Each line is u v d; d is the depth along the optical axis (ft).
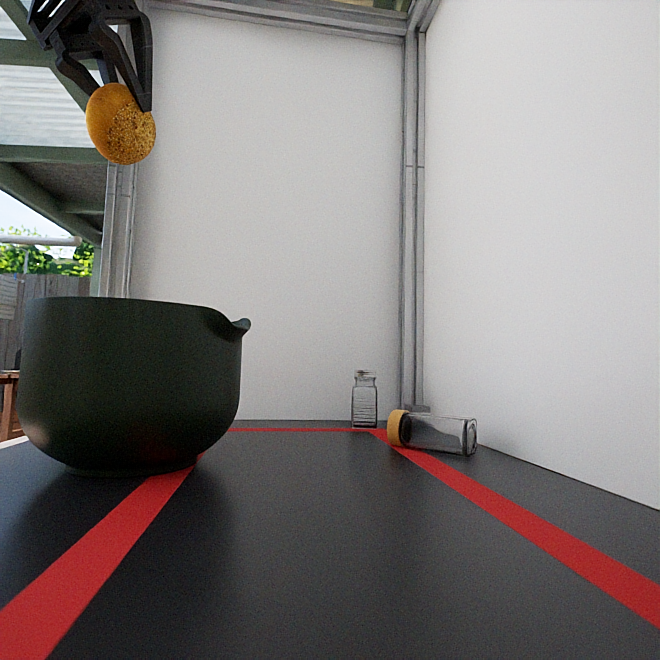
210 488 1.122
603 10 1.299
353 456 1.577
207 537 0.804
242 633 0.520
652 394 1.076
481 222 1.988
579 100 1.380
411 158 2.774
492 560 0.738
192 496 1.051
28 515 0.903
